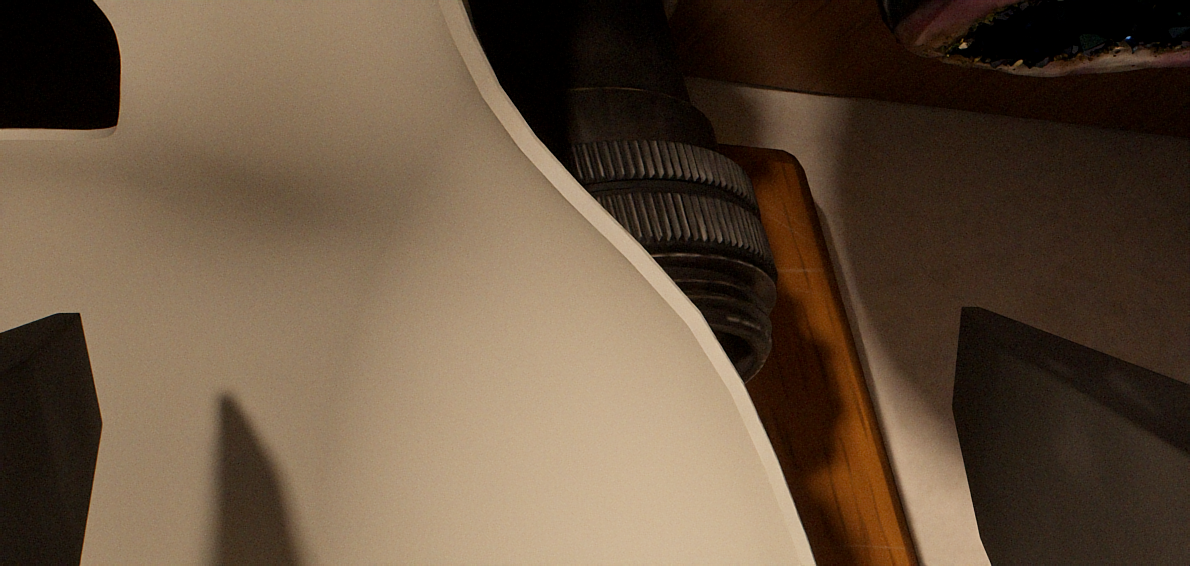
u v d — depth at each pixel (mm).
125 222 172
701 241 182
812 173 312
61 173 168
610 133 182
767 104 311
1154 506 131
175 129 152
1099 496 140
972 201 335
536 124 180
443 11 143
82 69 237
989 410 159
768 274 192
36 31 235
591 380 170
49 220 173
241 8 147
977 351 163
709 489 168
